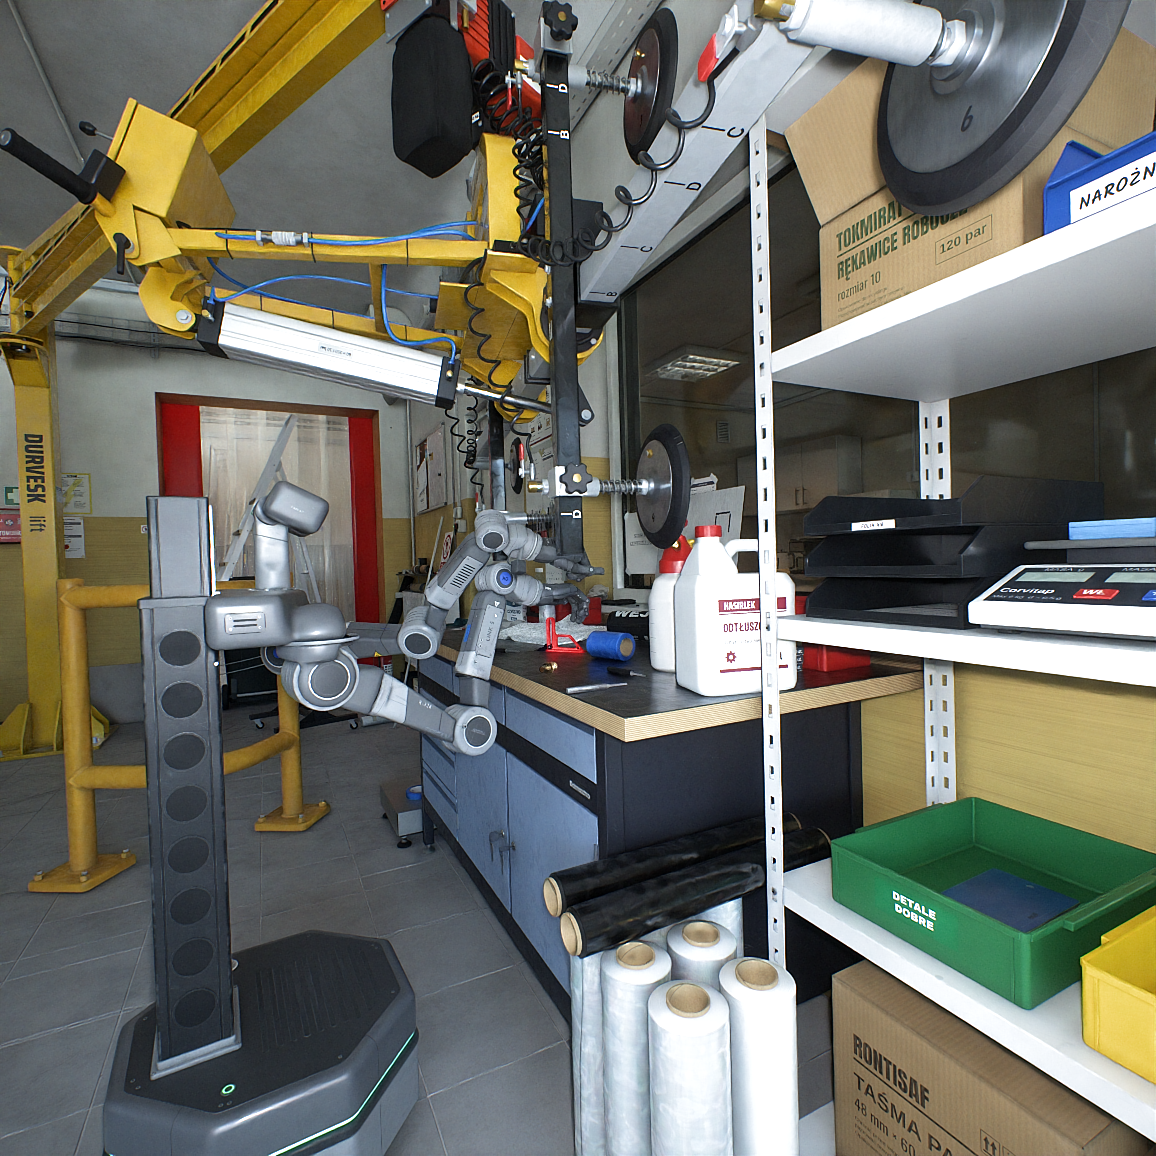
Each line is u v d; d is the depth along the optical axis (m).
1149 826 0.958
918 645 0.783
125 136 1.127
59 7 2.377
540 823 1.337
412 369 1.367
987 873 1.001
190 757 1.063
